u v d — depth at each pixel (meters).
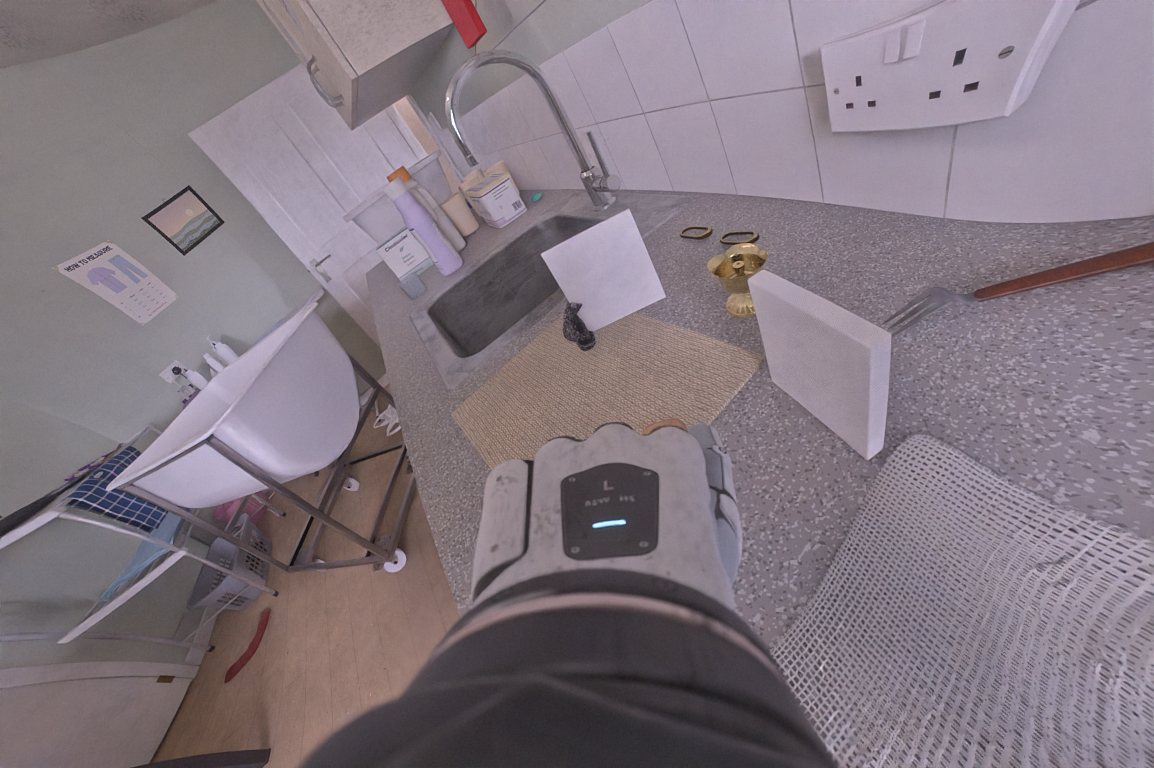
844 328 0.197
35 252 1.742
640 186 0.774
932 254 0.327
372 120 2.192
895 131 0.334
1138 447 0.177
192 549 2.133
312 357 1.340
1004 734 0.139
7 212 1.675
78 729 1.381
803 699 0.170
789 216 0.483
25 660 1.409
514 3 0.640
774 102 0.422
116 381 2.055
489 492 0.129
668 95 0.545
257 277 2.282
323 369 1.381
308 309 1.416
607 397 0.403
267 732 1.279
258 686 1.459
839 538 0.220
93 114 1.668
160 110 1.747
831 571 0.209
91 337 1.933
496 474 0.136
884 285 0.334
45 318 1.832
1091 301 0.232
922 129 0.314
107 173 1.744
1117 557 0.155
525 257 0.954
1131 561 0.154
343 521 2.035
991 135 0.280
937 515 0.197
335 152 2.158
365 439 2.557
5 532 1.298
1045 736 0.136
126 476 1.181
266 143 1.944
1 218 1.675
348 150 2.192
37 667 1.405
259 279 2.292
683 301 0.462
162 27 1.666
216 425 0.950
